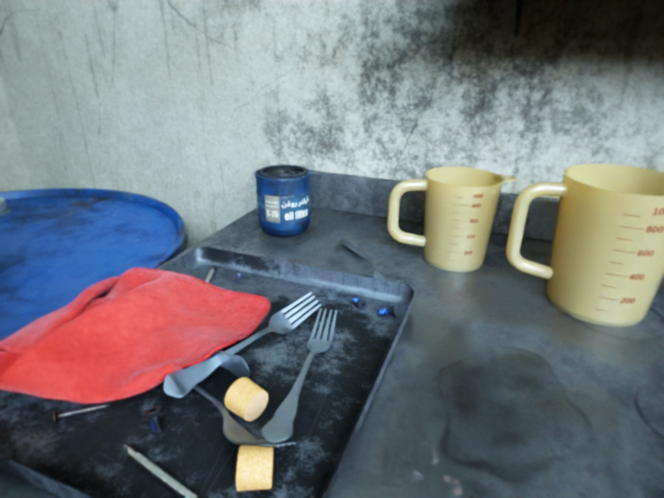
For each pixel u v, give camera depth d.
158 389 0.347
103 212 0.805
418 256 0.576
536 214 0.617
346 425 0.317
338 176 0.704
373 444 0.306
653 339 0.419
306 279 0.504
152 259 0.635
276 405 0.333
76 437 0.304
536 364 0.384
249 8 0.688
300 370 0.369
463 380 0.365
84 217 0.781
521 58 0.582
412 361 0.386
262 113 0.748
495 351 0.400
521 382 0.363
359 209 0.713
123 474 0.279
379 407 0.337
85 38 0.821
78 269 0.605
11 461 0.264
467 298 0.483
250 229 0.652
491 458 0.296
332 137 0.719
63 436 0.305
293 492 0.269
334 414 0.326
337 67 0.674
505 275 0.532
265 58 0.709
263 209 0.608
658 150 0.566
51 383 0.323
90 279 0.580
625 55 0.542
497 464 0.292
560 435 0.314
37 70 0.892
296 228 0.615
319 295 0.479
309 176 0.606
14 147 0.984
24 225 0.745
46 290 0.553
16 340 0.354
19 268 0.605
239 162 0.802
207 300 0.455
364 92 0.673
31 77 0.905
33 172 1.013
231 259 0.536
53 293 0.547
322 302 0.466
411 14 0.610
